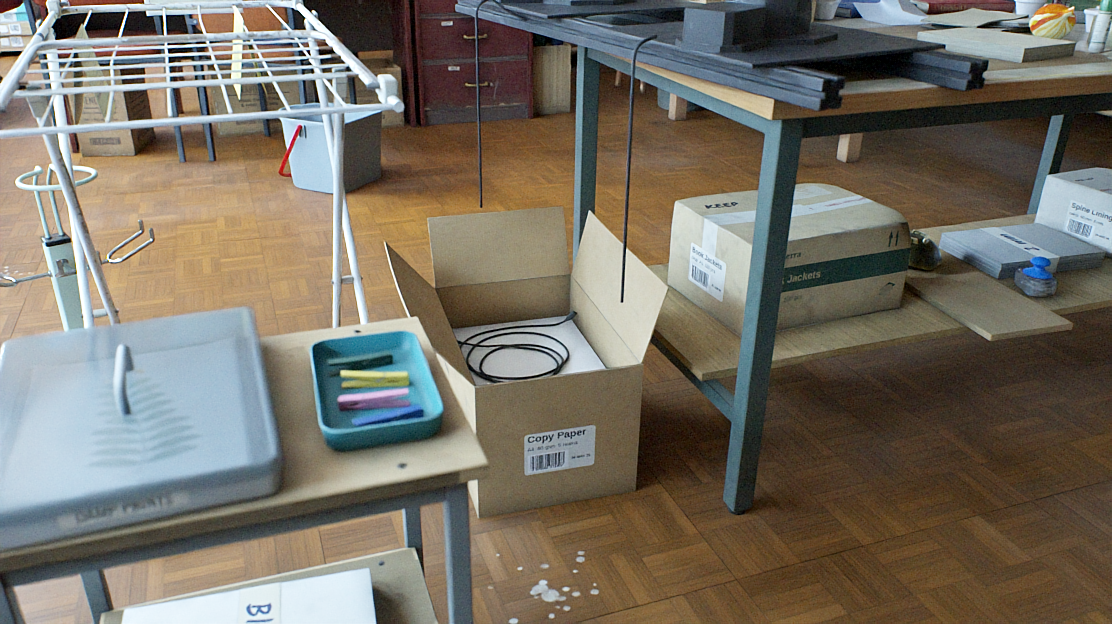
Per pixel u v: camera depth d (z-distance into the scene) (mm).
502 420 1510
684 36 1285
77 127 997
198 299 2409
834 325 1809
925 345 2210
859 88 1266
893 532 1562
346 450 855
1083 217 2202
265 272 2583
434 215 3049
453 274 1837
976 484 1692
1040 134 4176
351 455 852
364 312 1680
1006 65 1446
